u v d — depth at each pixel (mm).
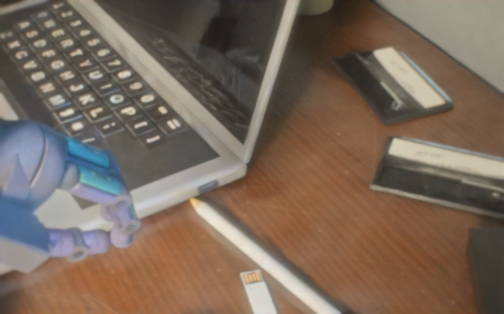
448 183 589
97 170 366
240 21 590
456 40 753
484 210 577
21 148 318
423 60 743
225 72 609
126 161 599
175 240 559
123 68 697
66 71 691
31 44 726
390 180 599
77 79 682
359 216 579
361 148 640
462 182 587
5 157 315
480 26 718
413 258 547
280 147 640
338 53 750
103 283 527
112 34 743
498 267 514
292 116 672
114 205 365
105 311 508
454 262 544
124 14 723
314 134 654
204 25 626
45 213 554
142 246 554
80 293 520
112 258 545
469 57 745
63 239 388
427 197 588
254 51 580
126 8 720
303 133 655
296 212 582
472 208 579
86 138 618
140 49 705
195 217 577
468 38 738
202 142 617
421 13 787
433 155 626
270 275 534
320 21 796
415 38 774
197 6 632
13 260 310
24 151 319
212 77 622
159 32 678
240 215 579
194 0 635
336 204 589
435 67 734
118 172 375
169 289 524
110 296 518
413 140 643
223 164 598
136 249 552
